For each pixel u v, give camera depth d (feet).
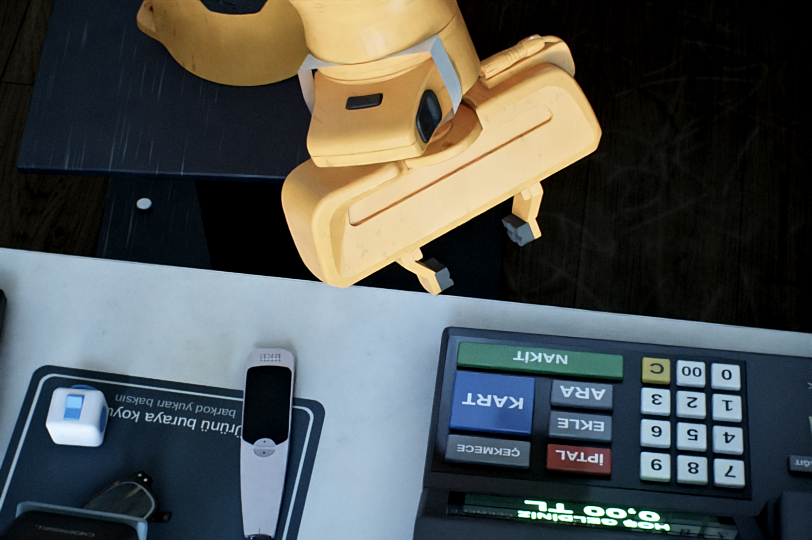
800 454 3.470
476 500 3.297
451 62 3.060
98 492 3.530
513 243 6.794
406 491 3.596
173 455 3.639
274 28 4.450
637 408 3.546
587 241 6.801
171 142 4.484
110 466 3.624
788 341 3.803
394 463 3.632
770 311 6.623
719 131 7.110
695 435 3.477
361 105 3.002
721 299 6.652
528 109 3.284
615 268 6.730
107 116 4.531
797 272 6.723
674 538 3.153
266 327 3.818
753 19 7.452
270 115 4.535
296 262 5.512
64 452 3.642
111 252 6.715
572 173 6.987
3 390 3.727
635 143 7.073
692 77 7.270
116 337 3.802
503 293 6.664
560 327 3.821
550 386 3.584
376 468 3.626
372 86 3.028
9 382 3.738
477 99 3.255
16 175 6.970
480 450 3.434
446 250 6.727
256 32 4.440
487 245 6.741
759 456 3.463
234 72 4.553
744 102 7.196
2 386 3.732
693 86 7.243
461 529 3.154
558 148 3.359
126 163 4.446
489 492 3.376
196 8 4.402
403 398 3.720
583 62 7.313
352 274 3.261
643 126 7.123
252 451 3.603
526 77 3.268
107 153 4.463
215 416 3.692
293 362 3.723
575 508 3.295
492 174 3.312
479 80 3.317
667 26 7.428
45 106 4.549
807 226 6.845
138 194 6.871
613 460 3.443
